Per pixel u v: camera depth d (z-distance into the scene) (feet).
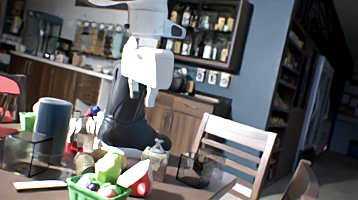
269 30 10.833
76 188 1.954
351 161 27.952
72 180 2.044
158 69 2.014
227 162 5.019
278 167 14.000
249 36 11.224
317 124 20.511
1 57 17.445
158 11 2.129
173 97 11.250
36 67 15.257
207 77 12.080
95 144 3.309
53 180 2.355
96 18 15.749
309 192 1.753
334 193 14.772
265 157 4.579
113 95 3.290
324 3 13.850
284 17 10.572
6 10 21.105
